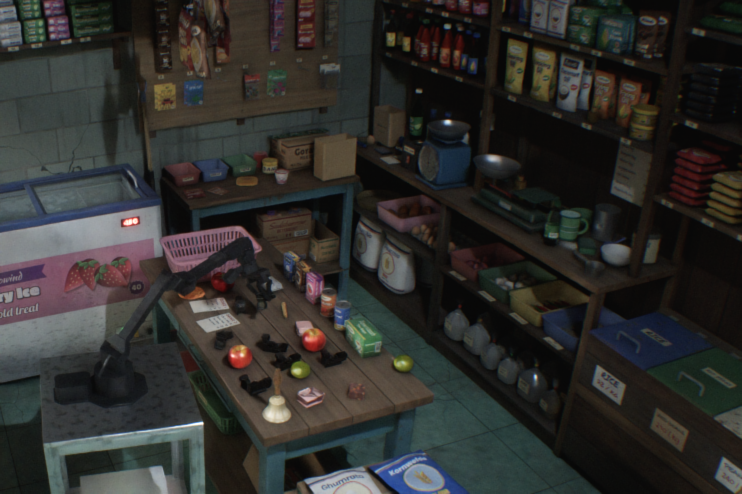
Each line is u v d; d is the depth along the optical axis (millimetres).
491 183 3726
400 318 4225
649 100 2869
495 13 3258
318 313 2804
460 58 3669
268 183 4080
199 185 4122
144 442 2390
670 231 2897
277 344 2603
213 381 2733
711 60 2556
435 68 3763
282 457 2325
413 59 3958
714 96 2353
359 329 2556
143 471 2935
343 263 4313
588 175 3275
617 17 2693
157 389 2553
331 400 2349
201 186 4108
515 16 3405
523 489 3013
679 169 2534
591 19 2771
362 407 2306
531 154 3601
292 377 2470
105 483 2891
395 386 2384
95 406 2496
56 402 2527
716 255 2704
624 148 3041
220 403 3375
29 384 3948
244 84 4159
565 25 2920
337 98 4376
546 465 3119
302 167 4226
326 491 2169
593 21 2767
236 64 4098
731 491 2300
